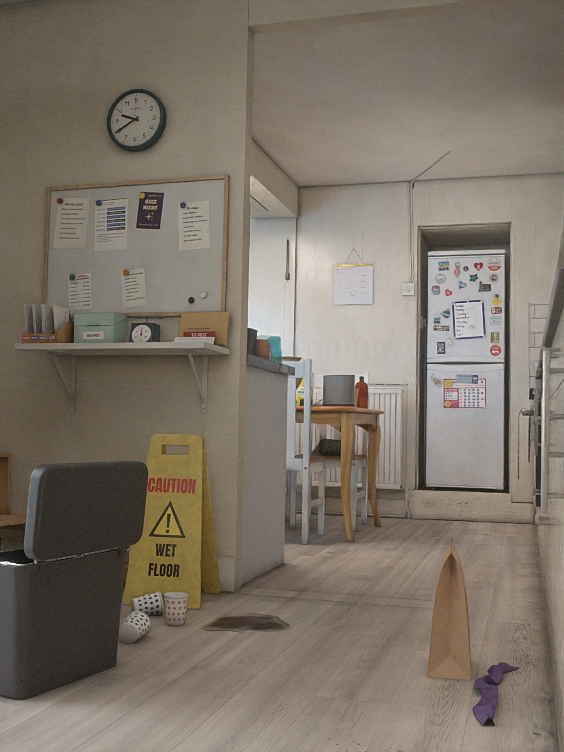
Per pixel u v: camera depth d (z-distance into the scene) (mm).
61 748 1622
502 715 1866
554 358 2116
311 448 5761
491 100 4649
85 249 3487
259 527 3599
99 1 3552
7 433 3547
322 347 6320
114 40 3519
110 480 2081
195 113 3395
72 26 3581
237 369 3280
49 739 1667
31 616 1915
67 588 2021
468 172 5969
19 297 3570
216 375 3303
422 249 6471
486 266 6101
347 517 4770
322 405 4967
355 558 4139
